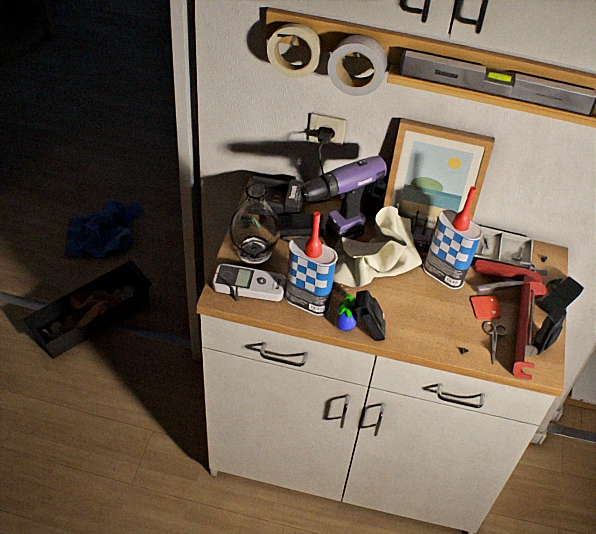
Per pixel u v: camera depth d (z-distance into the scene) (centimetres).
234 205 210.5
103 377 262.8
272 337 179.3
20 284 285.3
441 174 181.8
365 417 194.8
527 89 158.6
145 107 354.4
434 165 180.8
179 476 242.0
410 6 124.3
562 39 122.0
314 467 219.7
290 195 191.1
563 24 120.1
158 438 249.9
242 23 169.0
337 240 187.7
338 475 219.9
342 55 160.9
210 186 207.4
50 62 372.2
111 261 295.3
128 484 238.9
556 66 158.2
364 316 166.0
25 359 264.9
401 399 185.5
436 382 177.5
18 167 324.5
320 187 172.4
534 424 181.4
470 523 223.7
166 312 282.0
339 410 195.1
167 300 285.5
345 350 176.6
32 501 232.7
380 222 185.8
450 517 223.6
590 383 268.1
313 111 182.0
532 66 158.2
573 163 175.2
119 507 233.9
